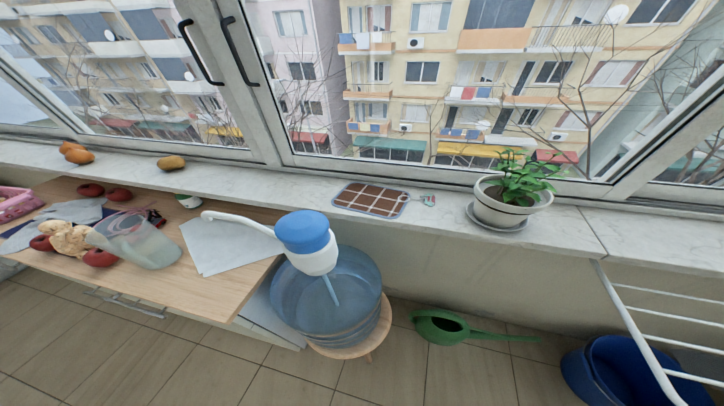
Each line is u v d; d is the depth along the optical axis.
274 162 0.707
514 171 0.425
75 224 0.741
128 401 0.906
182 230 0.701
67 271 0.594
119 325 1.148
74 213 0.780
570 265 0.635
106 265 0.589
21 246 0.666
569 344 1.023
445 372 0.953
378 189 0.628
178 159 0.737
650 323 0.771
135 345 1.071
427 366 0.973
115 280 0.567
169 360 1.017
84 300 1.265
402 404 0.876
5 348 1.077
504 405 0.865
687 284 0.577
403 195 0.596
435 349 1.023
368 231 0.762
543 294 0.799
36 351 1.063
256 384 0.939
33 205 0.808
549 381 0.919
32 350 1.067
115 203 0.834
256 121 0.597
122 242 0.641
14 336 1.120
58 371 0.996
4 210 0.749
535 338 0.845
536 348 1.014
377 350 1.026
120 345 1.073
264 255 0.615
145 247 0.654
